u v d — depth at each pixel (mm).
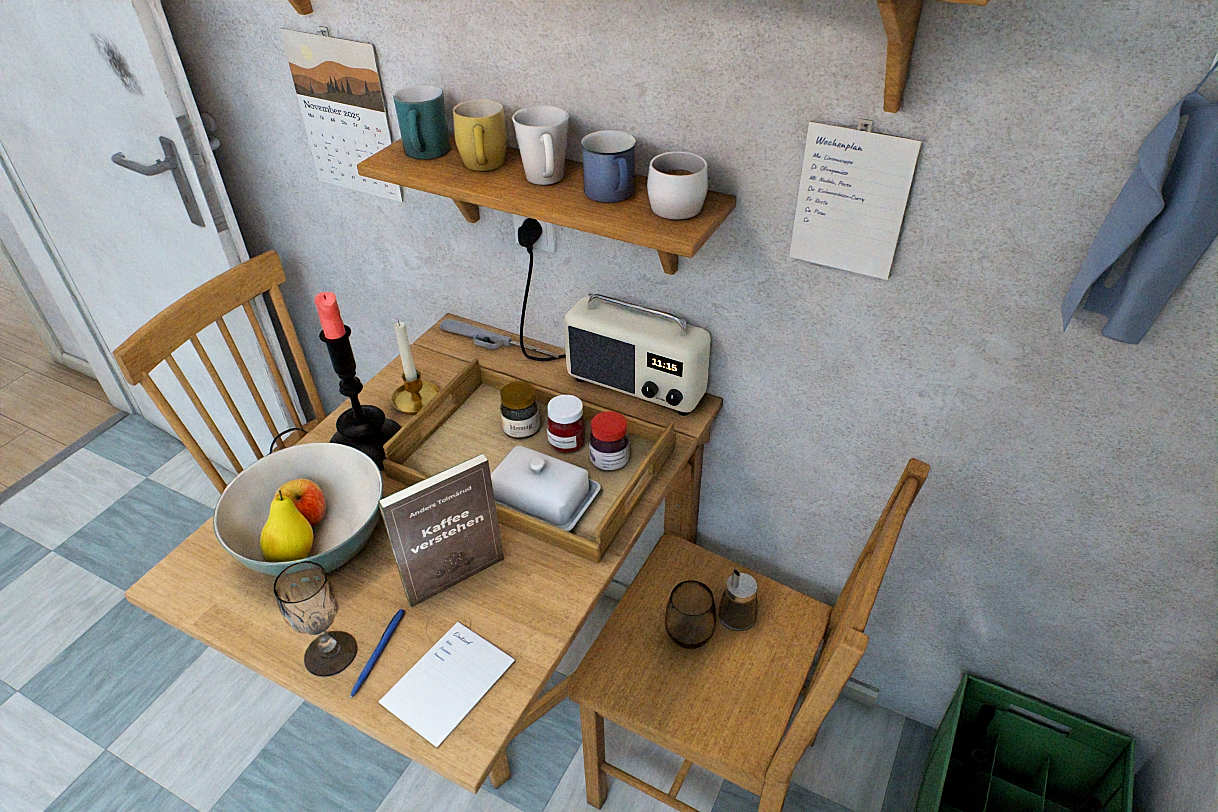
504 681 1091
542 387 1546
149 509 2326
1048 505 1326
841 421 1421
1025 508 1350
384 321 1859
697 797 1703
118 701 1885
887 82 1012
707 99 1186
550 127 1217
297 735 1817
